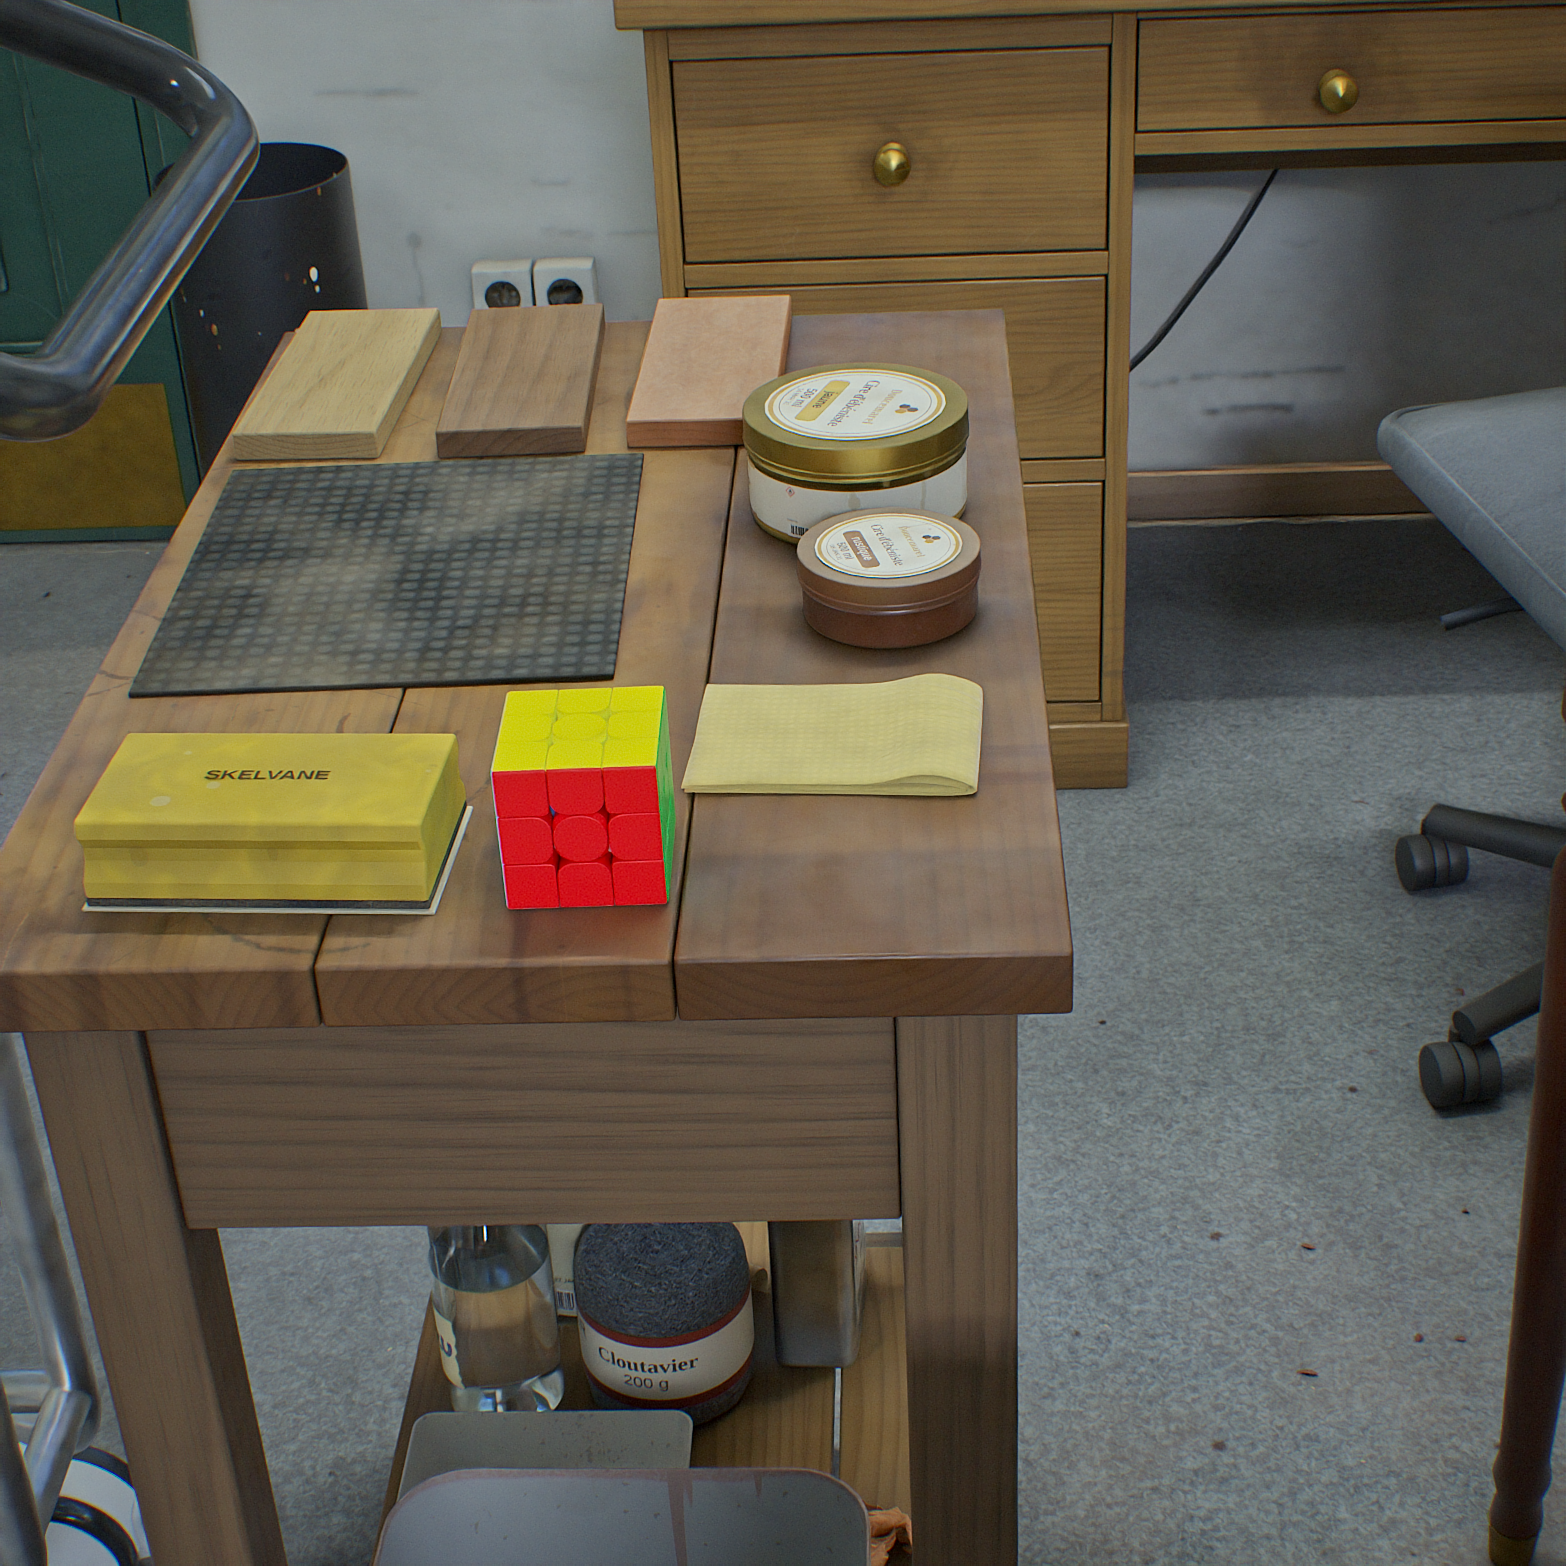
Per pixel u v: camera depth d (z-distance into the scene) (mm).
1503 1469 1574
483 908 893
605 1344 1462
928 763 945
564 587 1099
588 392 1258
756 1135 927
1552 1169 1442
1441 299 2816
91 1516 1584
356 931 884
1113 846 2362
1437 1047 1999
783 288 2214
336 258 2648
